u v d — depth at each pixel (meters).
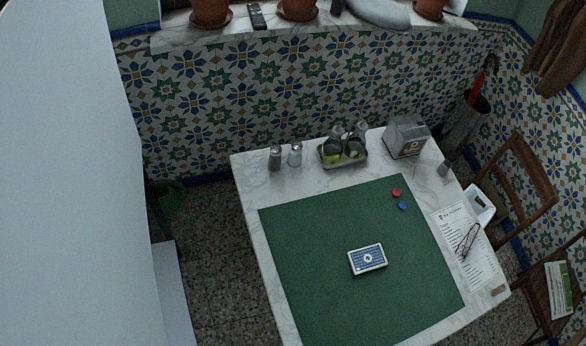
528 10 1.262
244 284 1.514
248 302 1.467
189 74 1.204
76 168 0.354
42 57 0.268
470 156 2.031
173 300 1.220
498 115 1.718
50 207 0.260
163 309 1.192
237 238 1.643
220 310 1.431
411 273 0.840
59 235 0.267
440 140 1.991
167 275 1.275
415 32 1.346
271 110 1.510
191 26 1.020
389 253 0.870
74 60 0.378
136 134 0.846
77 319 0.251
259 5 1.099
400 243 0.889
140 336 0.441
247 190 0.944
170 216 1.669
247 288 1.505
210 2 0.914
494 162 1.217
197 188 1.777
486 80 1.748
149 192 1.048
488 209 1.178
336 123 1.733
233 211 1.723
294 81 1.405
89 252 0.341
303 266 0.833
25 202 0.210
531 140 1.492
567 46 1.018
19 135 0.213
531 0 1.214
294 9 1.044
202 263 1.550
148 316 0.532
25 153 0.222
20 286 0.170
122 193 0.579
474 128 1.748
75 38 0.382
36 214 0.227
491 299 0.800
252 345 1.352
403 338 0.736
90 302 0.298
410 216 0.940
